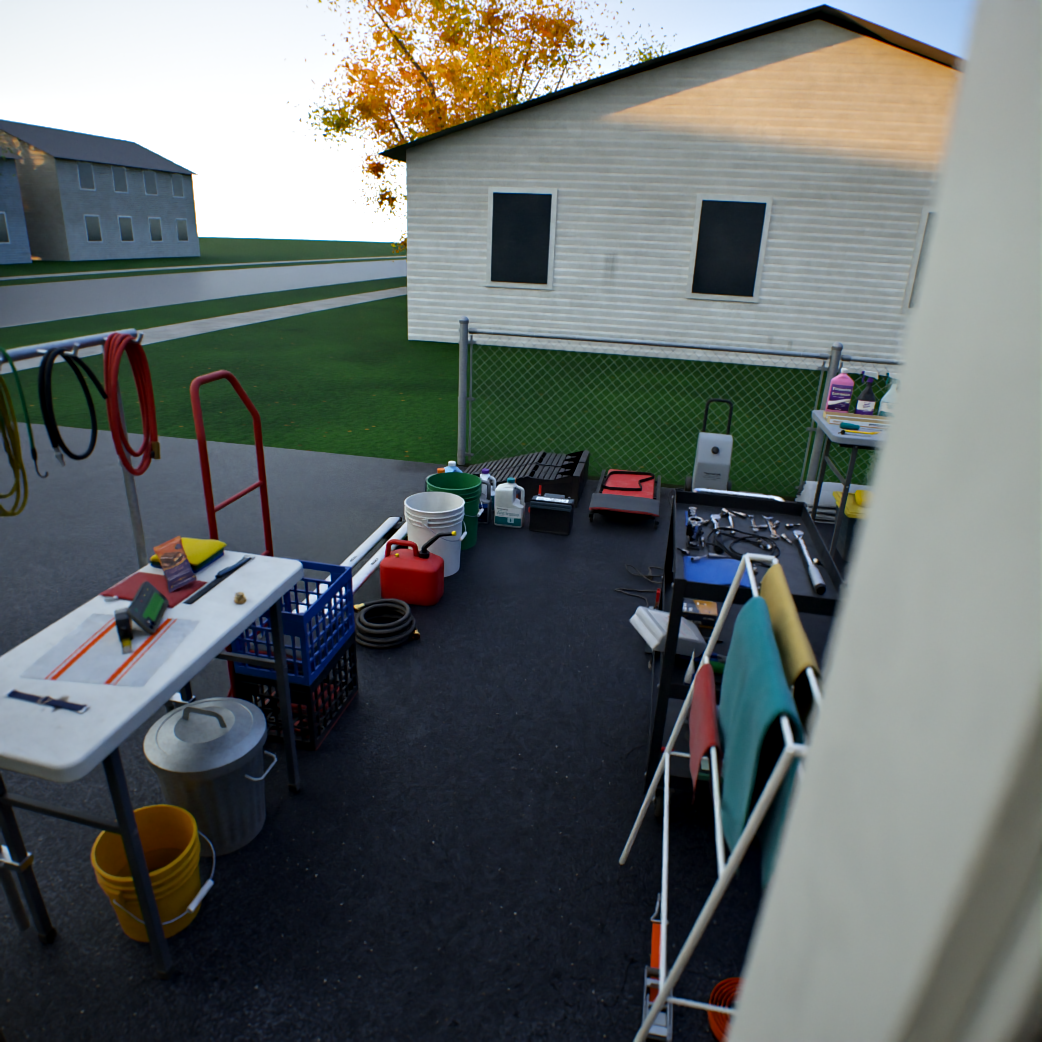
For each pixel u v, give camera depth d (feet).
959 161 0.766
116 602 5.703
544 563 12.406
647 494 14.949
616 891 6.133
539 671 9.294
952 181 0.782
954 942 0.611
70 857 6.163
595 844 6.623
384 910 5.861
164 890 5.264
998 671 0.576
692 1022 5.060
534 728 8.198
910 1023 0.657
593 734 8.136
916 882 0.675
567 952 5.568
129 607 5.208
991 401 0.642
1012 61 0.651
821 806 1.020
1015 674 0.549
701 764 6.743
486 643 9.887
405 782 7.292
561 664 9.469
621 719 8.414
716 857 6.518
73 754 4.025
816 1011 0.910
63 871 6.018
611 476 15.999
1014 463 0.589
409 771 7.447
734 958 5.554
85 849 6.258
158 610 5.467
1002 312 0.636
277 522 13.652
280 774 7.311
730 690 4.557
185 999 5.046
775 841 3.594
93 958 5.289
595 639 10.099
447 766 7.544
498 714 8.416
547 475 15.249
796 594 5.654
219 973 5.254
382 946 5.550
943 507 0.725
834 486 15.060
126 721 4.352
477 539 13.272
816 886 0.991
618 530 13.962
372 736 7.946
